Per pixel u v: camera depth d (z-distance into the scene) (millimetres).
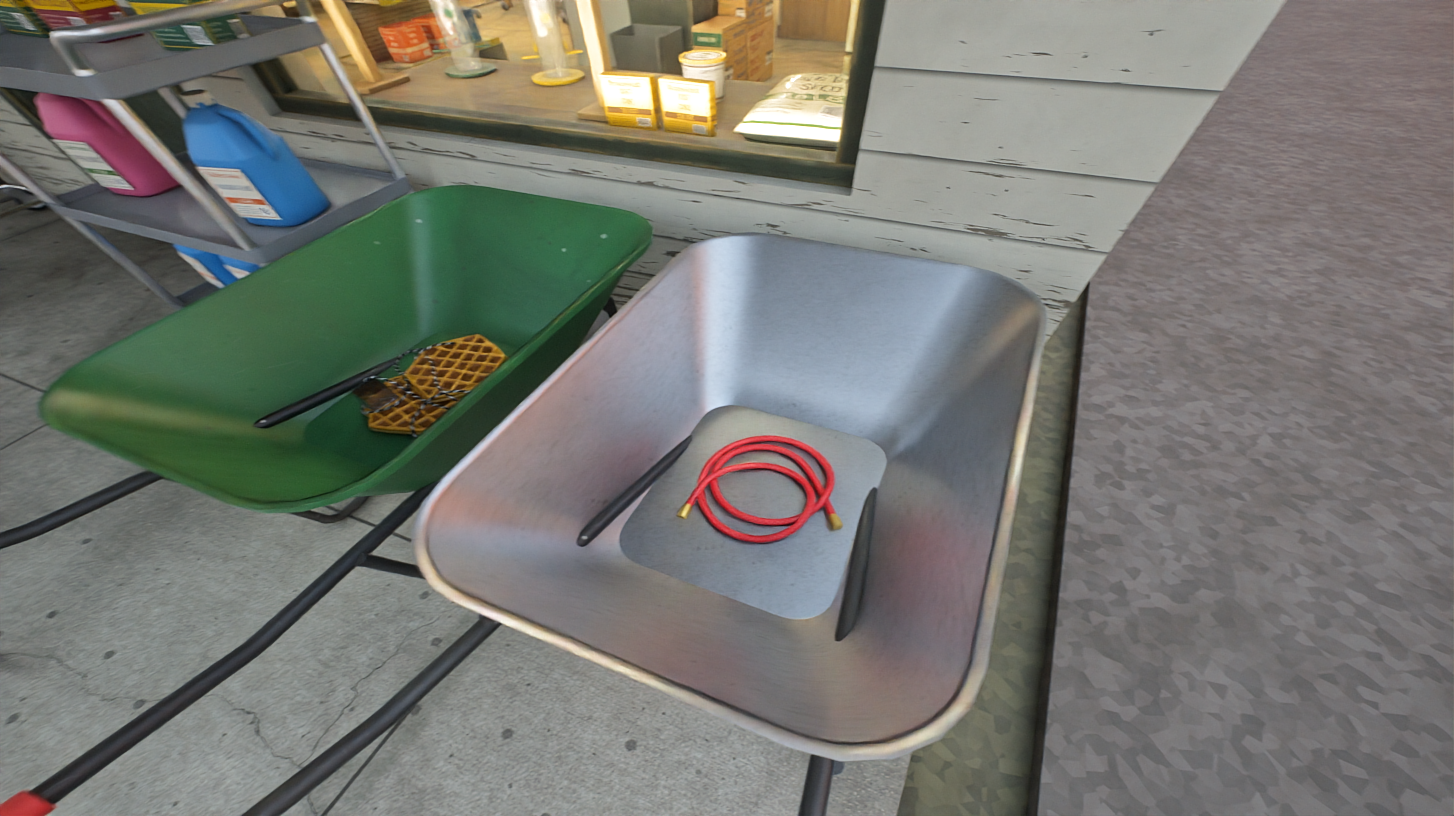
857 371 954
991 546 554
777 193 1084
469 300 1191
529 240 1138
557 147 1239
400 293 1150
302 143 1509
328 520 1192
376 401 972
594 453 805
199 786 885
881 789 854
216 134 1053
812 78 1264
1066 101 787
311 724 944
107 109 1237
